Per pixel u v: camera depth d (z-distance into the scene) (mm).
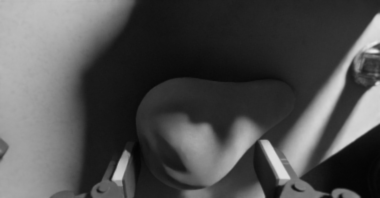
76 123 166
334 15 187
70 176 177
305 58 193
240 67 182
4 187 168
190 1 159
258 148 146
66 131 166
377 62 194
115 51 158
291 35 184
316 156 230
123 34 155
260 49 181
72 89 159
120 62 160
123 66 162
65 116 163
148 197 199
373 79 201
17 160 165
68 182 179
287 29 181
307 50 191
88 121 168
